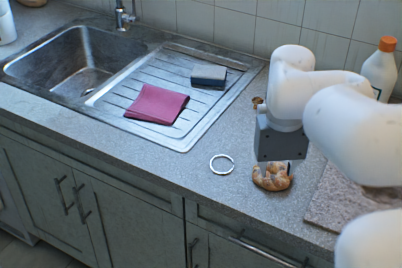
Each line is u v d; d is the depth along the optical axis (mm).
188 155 1105
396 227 377
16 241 1991
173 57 1473
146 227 1327
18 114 1229
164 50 1508
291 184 1031
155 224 1289
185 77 1381
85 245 1622
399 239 369
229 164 1081
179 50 1500
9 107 1254
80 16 1685
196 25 1530
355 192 999
